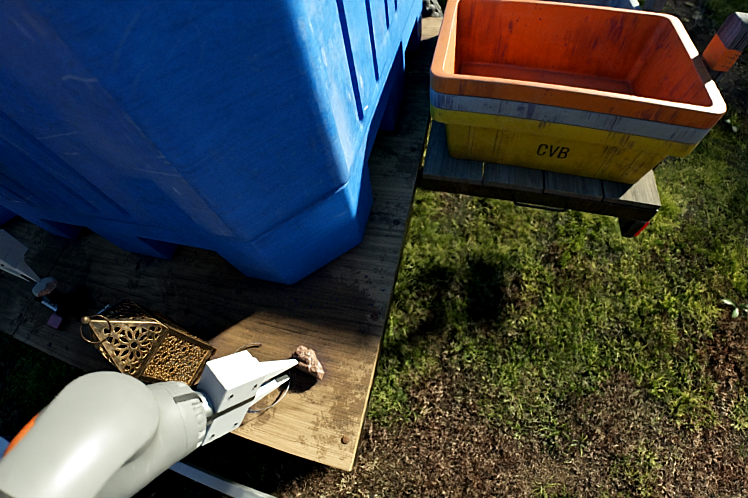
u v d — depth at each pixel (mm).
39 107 312
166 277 801
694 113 527
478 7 796
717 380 1003
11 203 687
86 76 258
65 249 901
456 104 673
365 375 639
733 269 1174
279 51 333
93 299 799
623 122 592
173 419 344
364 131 611
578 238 1336
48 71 259
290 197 517
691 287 1168
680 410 973
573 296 1227
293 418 613
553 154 749
